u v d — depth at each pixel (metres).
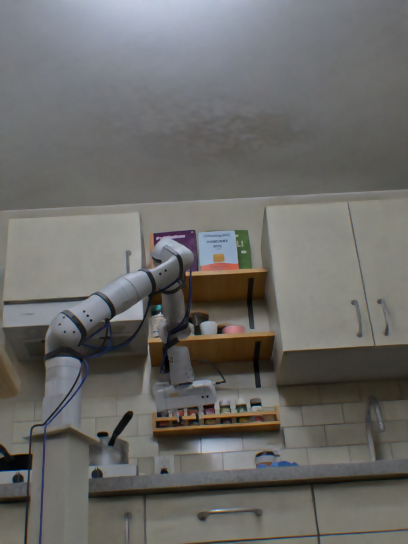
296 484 2.276
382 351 2.817
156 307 2.991
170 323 2.577
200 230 3.413
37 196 3.400
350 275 2.922
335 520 2.214
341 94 2.973
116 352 3.062
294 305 2.859
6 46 2.675
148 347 3.130
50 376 2.056
